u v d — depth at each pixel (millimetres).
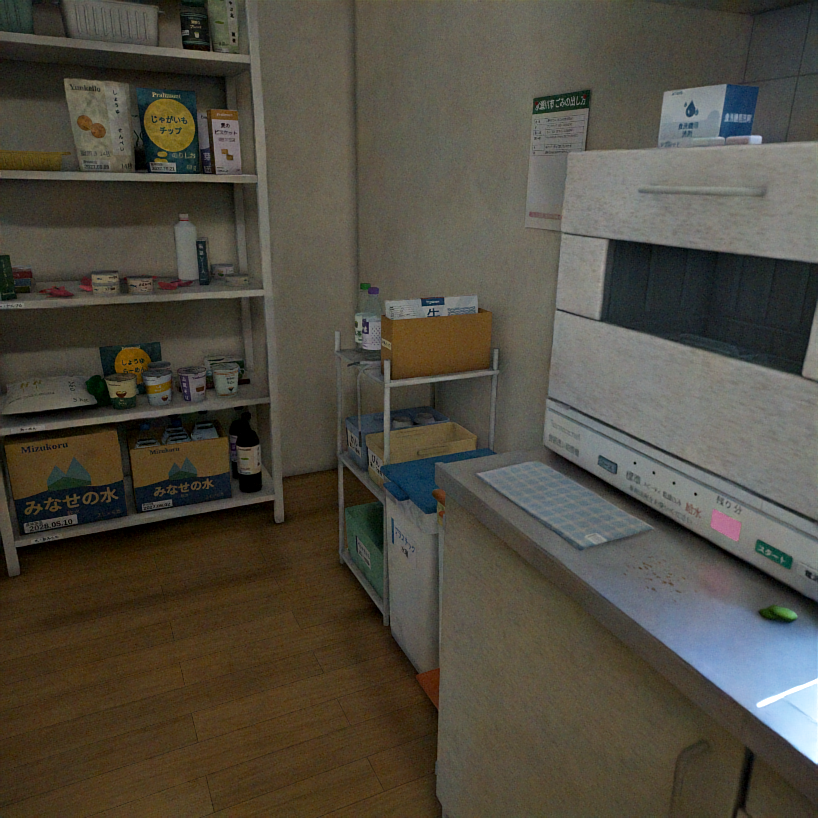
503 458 1273
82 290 2428
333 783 1637
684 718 790
